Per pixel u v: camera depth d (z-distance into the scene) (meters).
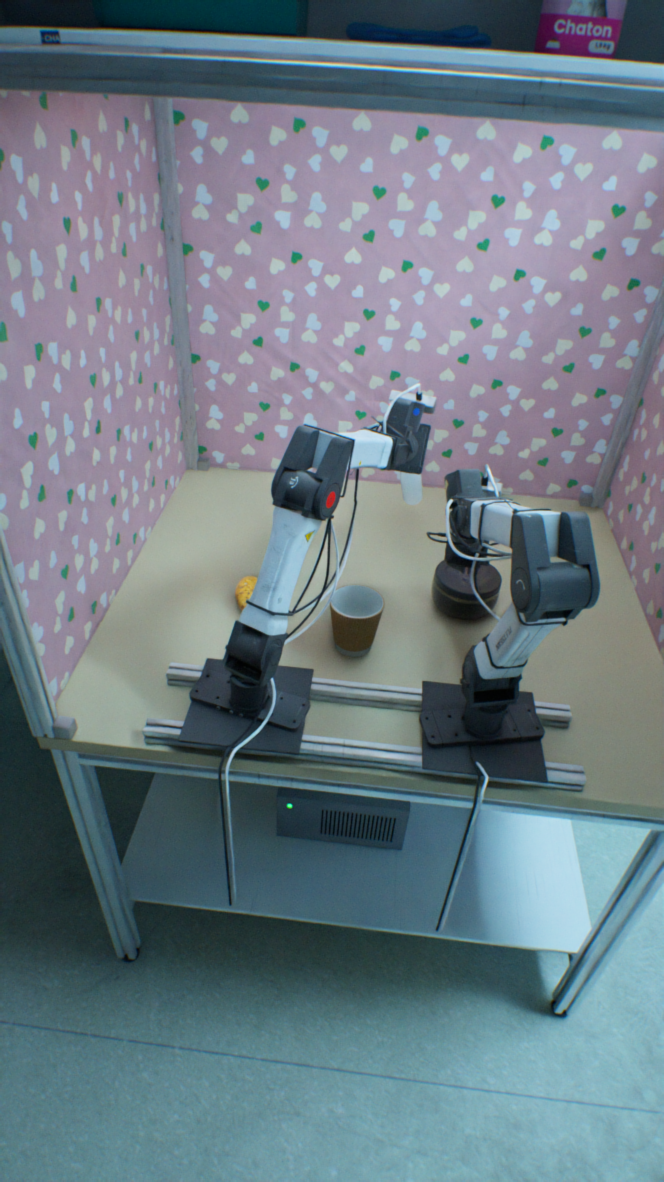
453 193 1.441
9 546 1.002
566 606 0.867
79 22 1.968
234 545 1.614
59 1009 1.611
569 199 1.427
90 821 1.317
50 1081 1.499
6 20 1.978
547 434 1.751
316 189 1.460
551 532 0.897
